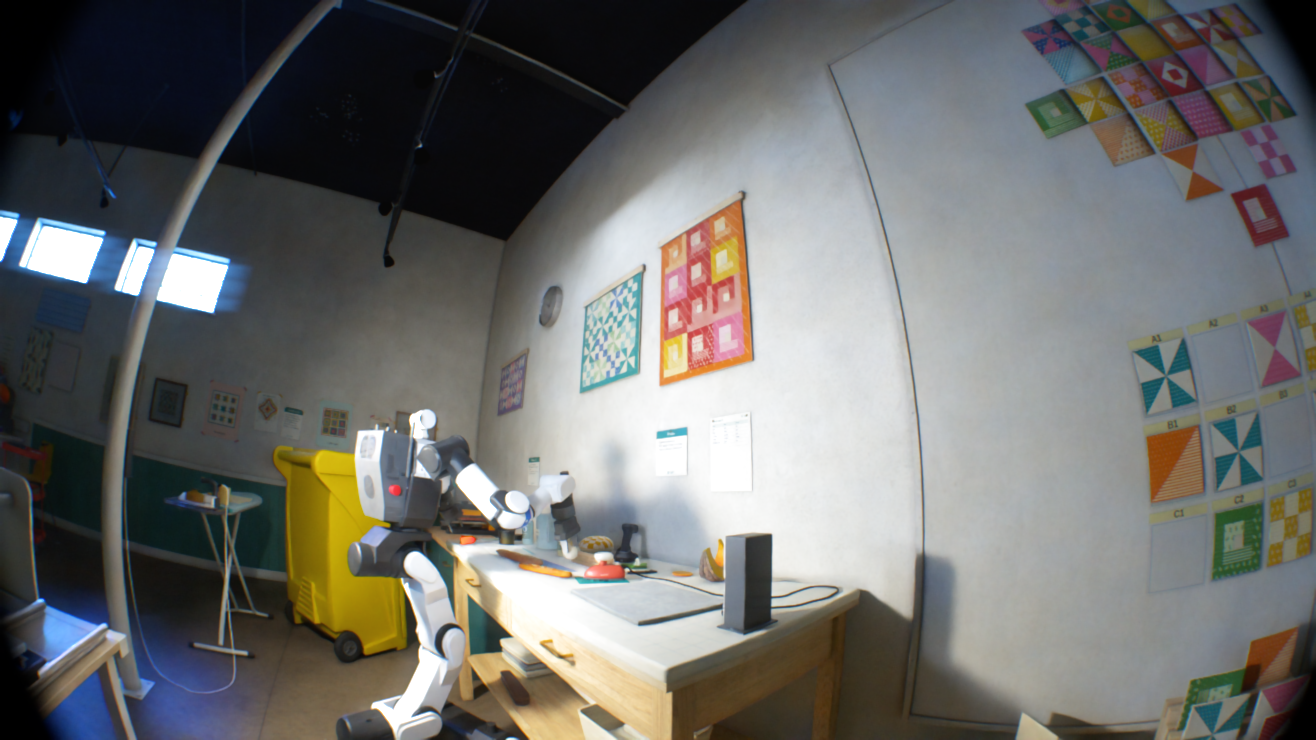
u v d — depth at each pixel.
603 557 1.313
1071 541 0.646
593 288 2.761
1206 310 0.415
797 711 1.133
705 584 1.279
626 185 2.700
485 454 4.056
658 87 2.674
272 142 2.572
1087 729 0.428
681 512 1.766
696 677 0.642
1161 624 0.388
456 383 4.300
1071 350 0.723
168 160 1.975
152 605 1.060
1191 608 0.334
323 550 1.850
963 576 0.843
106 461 0.626
